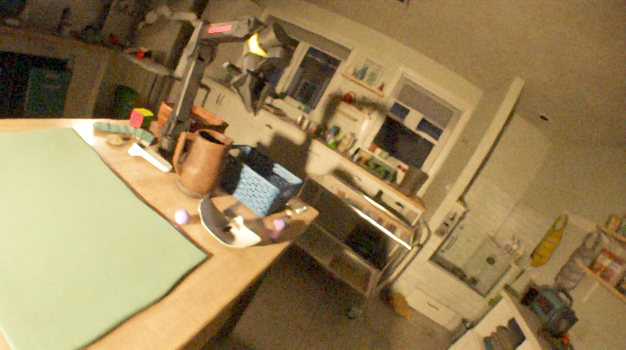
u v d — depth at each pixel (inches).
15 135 17.77
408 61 114.16
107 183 21.41
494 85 90.70
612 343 28.90
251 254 24.57
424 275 92.71
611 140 53.83
